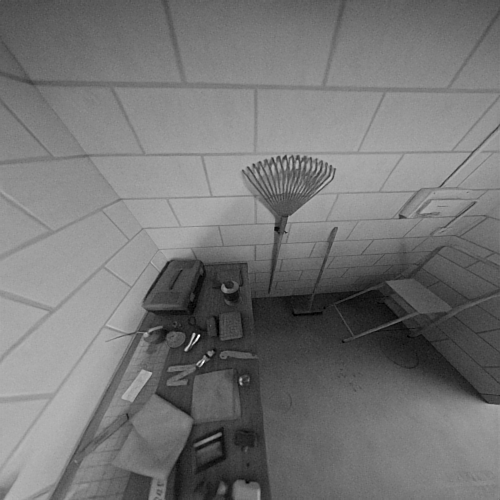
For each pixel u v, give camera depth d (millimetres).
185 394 586
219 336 726
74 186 548
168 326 805
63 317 484
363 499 805
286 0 387
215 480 436
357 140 640
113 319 660
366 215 966
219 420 530
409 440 964
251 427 518
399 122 603
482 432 989
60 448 449
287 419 1039
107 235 666
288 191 796
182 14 390
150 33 408
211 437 497
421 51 468
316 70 481
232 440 495
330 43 443
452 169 771
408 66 490
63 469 453
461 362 1226
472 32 448
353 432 992
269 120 567
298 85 504
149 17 390
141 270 864
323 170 725
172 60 445
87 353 545
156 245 1029
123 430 513
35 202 440
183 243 1032
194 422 523
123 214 765
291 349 1392
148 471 429
